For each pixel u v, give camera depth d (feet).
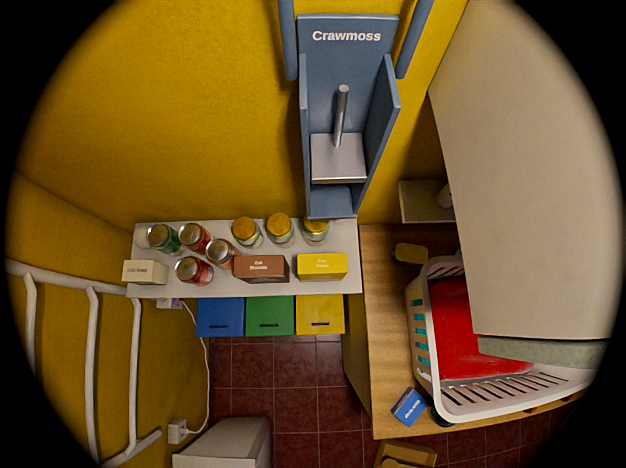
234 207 2.279
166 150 1.457
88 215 2.243
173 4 0.712
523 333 0.608
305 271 1.915
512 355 0.652
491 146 0.715
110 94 1.028
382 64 0.928
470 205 0.841
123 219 2.433
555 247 0.514
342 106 1.042
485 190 0.758
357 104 1.153
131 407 2.228
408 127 1.351
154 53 0.876
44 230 1.759
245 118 1.255
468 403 1.845
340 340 5.277
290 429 4.832
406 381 2.399
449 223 2.811
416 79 1.051
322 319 3.898
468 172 0.842
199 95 1.096
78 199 1.960
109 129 1.239
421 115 1.263
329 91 1.079
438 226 2.802
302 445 4.752
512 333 0.648
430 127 1.349
